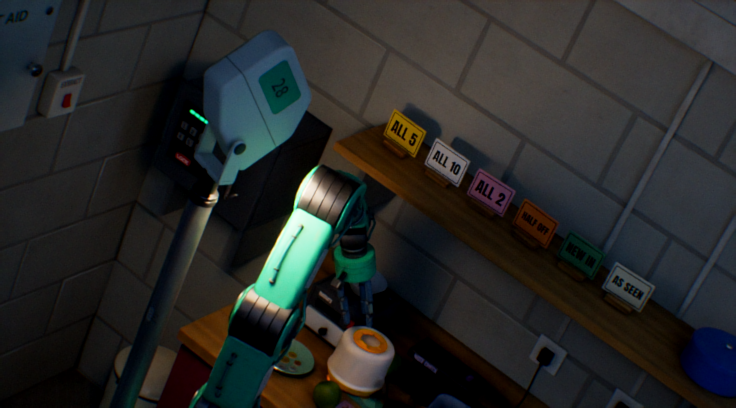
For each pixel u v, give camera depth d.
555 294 3.730
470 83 4.025
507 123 3.994
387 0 4.100
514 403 4.165
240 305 3.165
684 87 3.711
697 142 3.727
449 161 3.968
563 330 4.042
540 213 3.861
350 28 4.186
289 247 3.176
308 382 3.944
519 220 3.902
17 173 4.160
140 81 4.388
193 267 4.701
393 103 4.169
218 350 3.916
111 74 4.248
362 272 3.759
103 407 4.650
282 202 4.304
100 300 4.946
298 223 3.177
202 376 3.953
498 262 3.786
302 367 3.980
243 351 3.200
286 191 4.283
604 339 3.678
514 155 4.008
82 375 5.066
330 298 4.068
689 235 3.796
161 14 4.272
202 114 4.184
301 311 4.131
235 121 3.034
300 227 3.171
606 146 3.859
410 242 4.249
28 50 3.611
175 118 4.244
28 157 4.158
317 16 4.234
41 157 4.209
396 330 4.288
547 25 3.867
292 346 4.027
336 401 3.845
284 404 3.834
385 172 3.922
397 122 4.028
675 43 3.697
